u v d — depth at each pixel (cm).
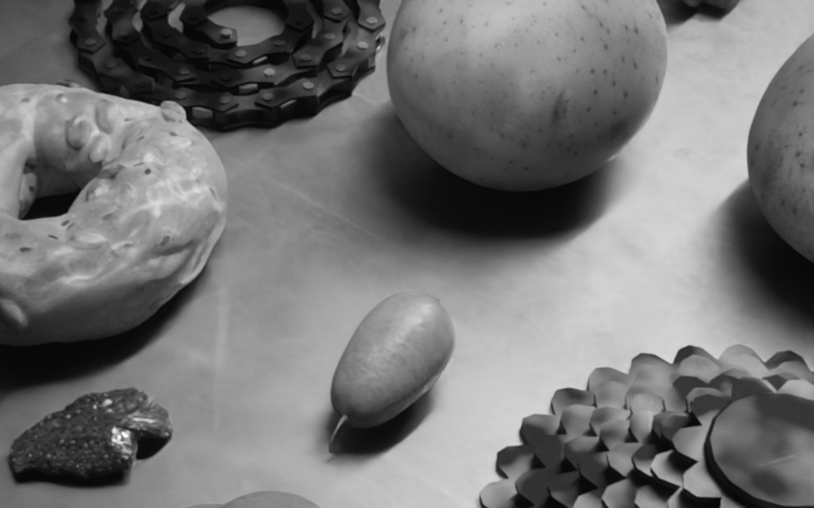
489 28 50.5
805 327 51.0
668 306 51.4
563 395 48.7
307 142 55.7
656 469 43.3
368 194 54.2
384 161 55.2
